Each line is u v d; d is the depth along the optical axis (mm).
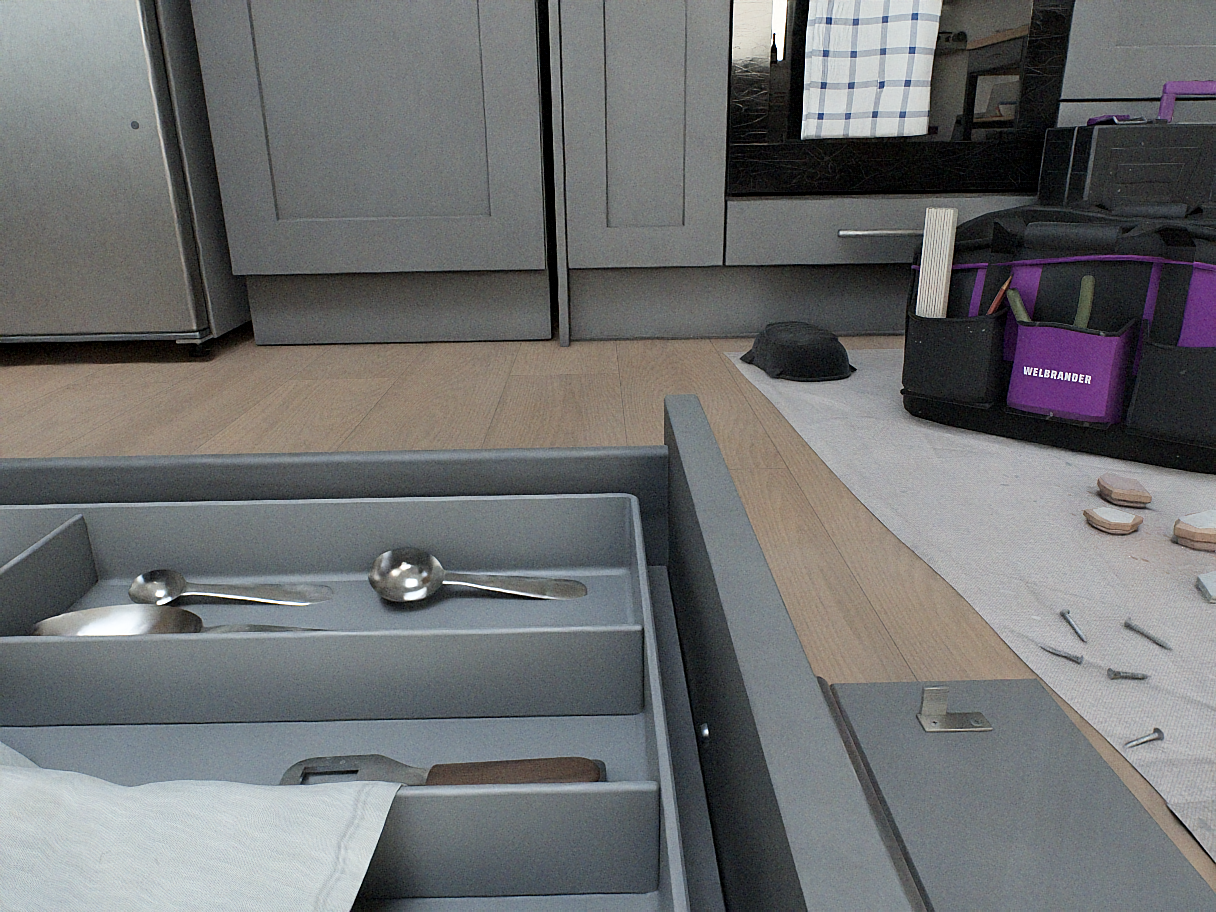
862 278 1678
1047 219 1223
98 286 1508
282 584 451
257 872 239
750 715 222
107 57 1385
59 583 434
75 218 1469
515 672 344
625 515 461
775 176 1562
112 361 1615
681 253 1606
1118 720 558
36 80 1395
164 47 1442
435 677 344
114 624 405
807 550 809
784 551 808
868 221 1591
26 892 242
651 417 1219
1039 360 1000
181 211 1483
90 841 242
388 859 260
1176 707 571
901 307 1698
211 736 343
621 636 339
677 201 1581
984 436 1111
